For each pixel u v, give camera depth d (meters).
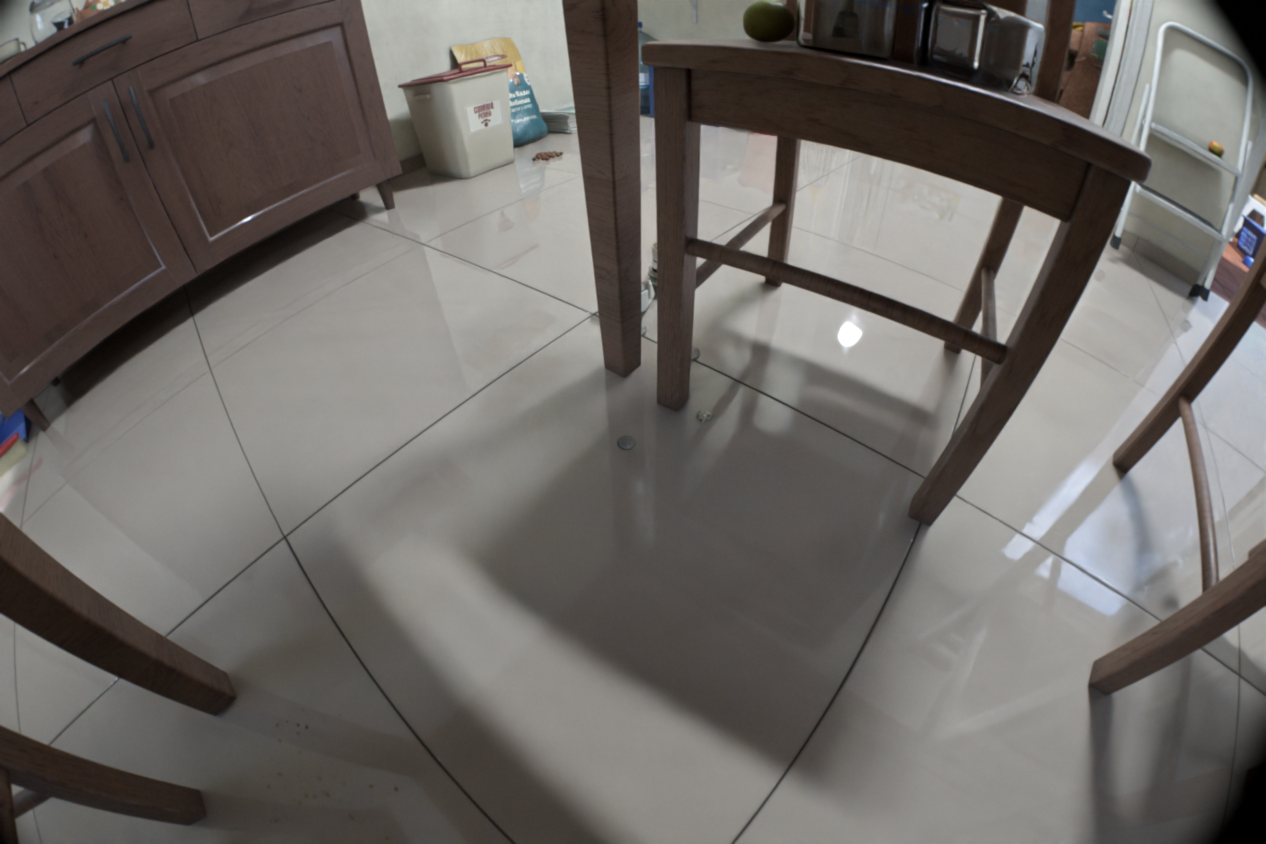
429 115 1.387
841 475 0.554
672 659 0.421
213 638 0.432
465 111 1.339
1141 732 0.256
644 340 0.765
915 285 0.865
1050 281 0.262
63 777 0.158
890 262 0.936
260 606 0.466
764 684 0.394
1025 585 0.415
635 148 0.481
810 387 0.667
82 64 0.474
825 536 0.498
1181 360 0.667
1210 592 0.196
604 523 0.535
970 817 0.267
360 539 0.533
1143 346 0.707
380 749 0.362
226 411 0.729
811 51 0.287
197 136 0.793
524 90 1.699
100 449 0.687
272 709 0.381
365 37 0.969
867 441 0.588
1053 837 0.224
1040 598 0.400
